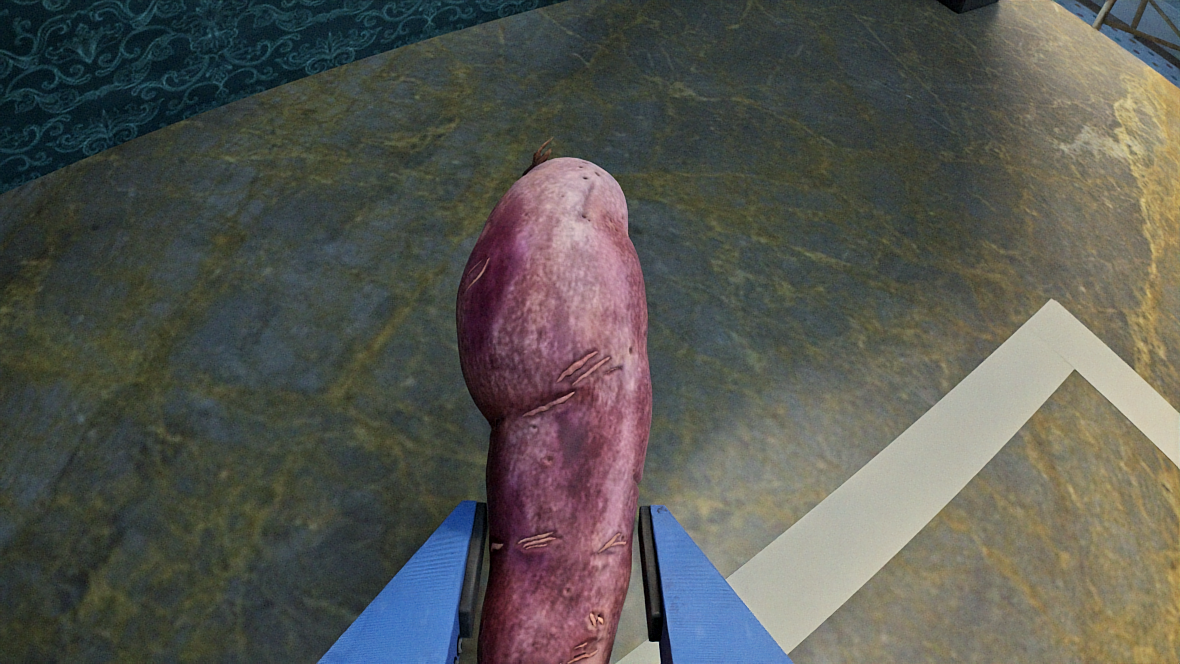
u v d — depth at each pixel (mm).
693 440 317
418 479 291
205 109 406
